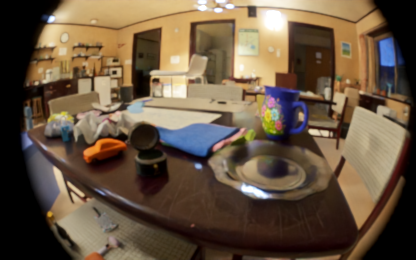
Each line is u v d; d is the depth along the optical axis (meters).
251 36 3.613
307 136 0.469
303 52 6.144
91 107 0.968
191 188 0.239
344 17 2.698
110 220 0.423
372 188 0.363
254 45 3.644
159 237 0.411
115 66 4.835
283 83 2.484
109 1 2.497
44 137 0.348
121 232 0.394
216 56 6.626
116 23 4.068
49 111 0.647
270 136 0.448
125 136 0.425
